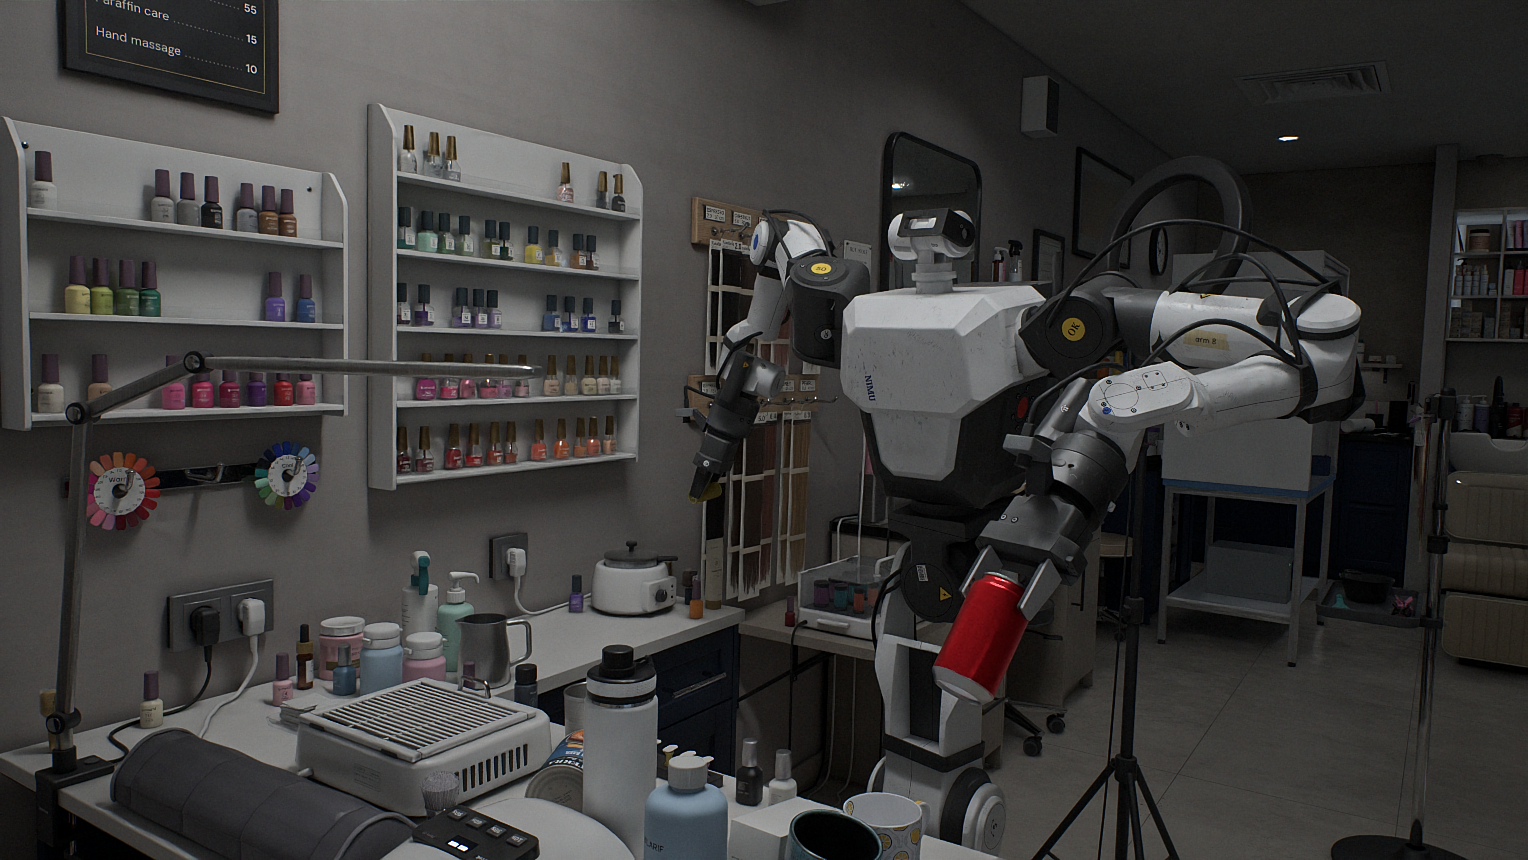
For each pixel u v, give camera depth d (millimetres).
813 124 2973
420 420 1889
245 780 1133
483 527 2044
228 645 1627
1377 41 4090
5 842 1387
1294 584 4500
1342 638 5016
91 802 1228
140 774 1198
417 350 1874
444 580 1972
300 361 1192
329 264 1696
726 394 1943
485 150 1976
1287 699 4084
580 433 2182
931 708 1562
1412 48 4168
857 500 3333
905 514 1529
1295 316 1153
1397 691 4222
